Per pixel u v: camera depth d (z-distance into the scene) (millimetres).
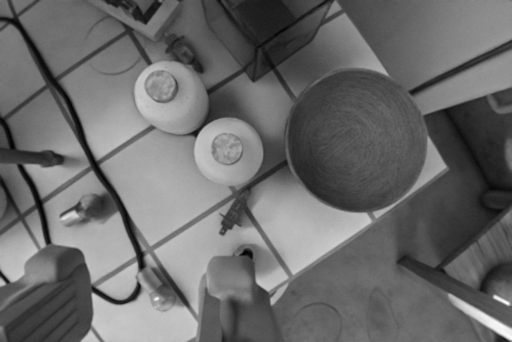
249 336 65
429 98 410
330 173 259
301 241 268
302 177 232
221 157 185
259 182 269
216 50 271
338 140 264
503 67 269
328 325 1109
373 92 242
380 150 257
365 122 261
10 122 262
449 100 374
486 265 904
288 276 267
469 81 324
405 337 1118
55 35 266
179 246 264
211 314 71
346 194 244
